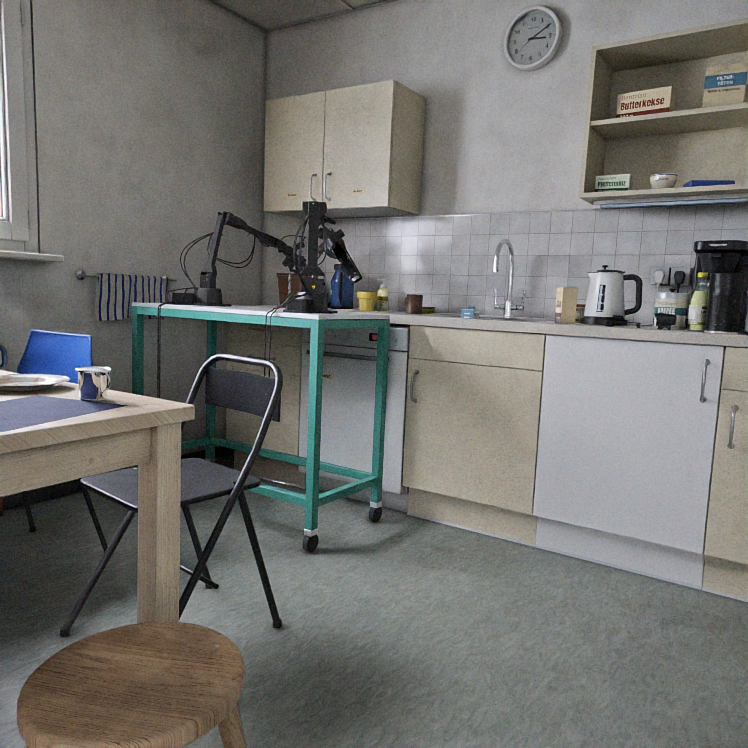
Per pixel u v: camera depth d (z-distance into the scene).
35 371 2.437
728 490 2.180
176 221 3.417
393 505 3.008
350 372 2.981
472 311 2.863
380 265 3.521
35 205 2.799
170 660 0.946
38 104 2.765
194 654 0.962
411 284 3.425
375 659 1.770
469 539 2.678
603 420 2.381
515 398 2.558
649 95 2.543
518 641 1.897
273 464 3.375
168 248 3.391
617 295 2.593
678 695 1.679
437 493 2.857
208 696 0.863
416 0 3.297
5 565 2.268
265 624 1.930
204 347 3.665
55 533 2.567
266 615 1.983
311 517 2.446
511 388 2.564
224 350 3.798
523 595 2.193
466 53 3.174
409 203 3.275
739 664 1.841
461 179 3.236
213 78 3.536
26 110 2.733
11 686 1.602
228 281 3.770
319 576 2.268
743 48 2.515
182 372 3.550
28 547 2.425
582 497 2.445
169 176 3.353
